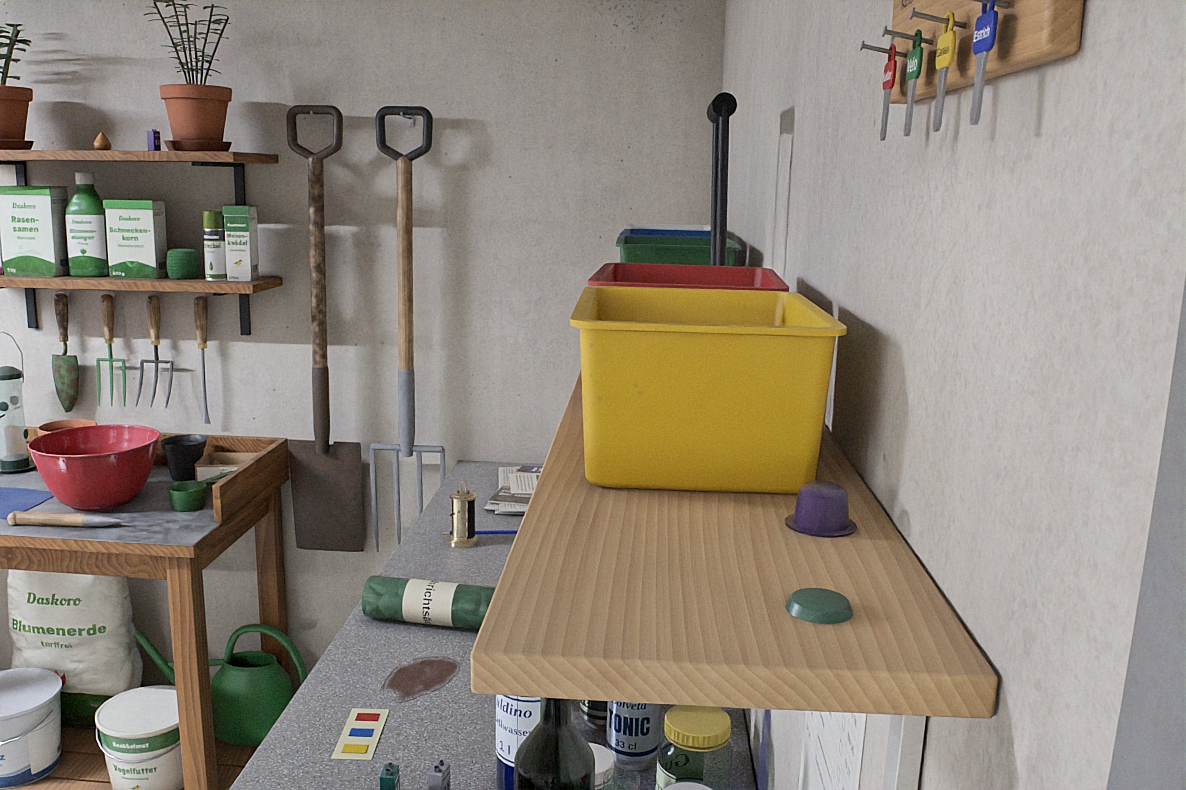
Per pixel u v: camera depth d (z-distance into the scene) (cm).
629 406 62.3
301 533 255.1
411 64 234.9
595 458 63.4
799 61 106.0
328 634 266.3
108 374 255.7
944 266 51.1
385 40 234.2
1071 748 33.6
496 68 233.8
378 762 120.7
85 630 243.3
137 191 245.5
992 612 42.1
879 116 67.1
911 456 56.2
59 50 239.7
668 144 234.7
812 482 58.2
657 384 61.8
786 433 62.2
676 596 47.7
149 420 257.5
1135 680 28.1
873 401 66.2
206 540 208.6
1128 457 30.6
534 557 52.2
